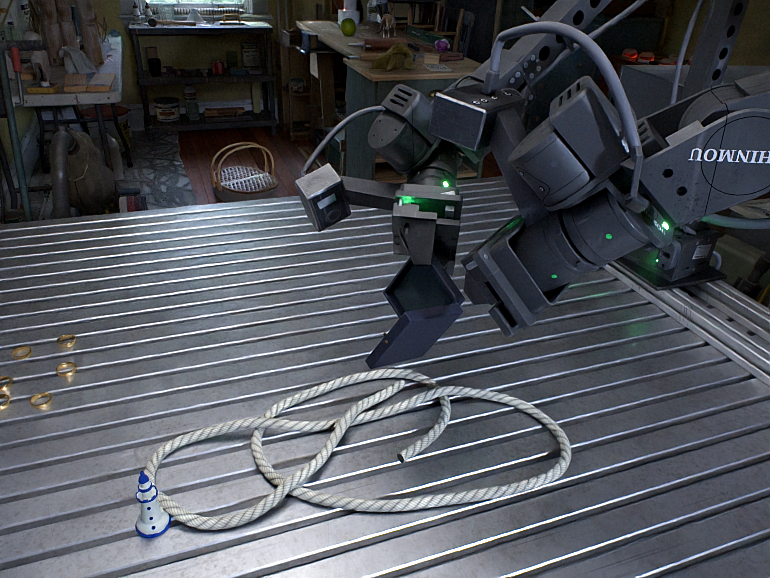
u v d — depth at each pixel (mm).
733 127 361
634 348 845
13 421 680
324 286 966
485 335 871
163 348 802
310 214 702
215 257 1029
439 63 2889
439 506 594
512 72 661
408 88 648
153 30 3932
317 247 1076
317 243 1100
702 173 377
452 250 674
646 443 684
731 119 359
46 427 669
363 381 759
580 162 410
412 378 760
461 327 873
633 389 767
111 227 1114
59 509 577
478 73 686
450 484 632
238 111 4559
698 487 631
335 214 711
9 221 2533
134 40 3934
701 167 376
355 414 679
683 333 882
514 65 659
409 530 581
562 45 692
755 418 728
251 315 879
